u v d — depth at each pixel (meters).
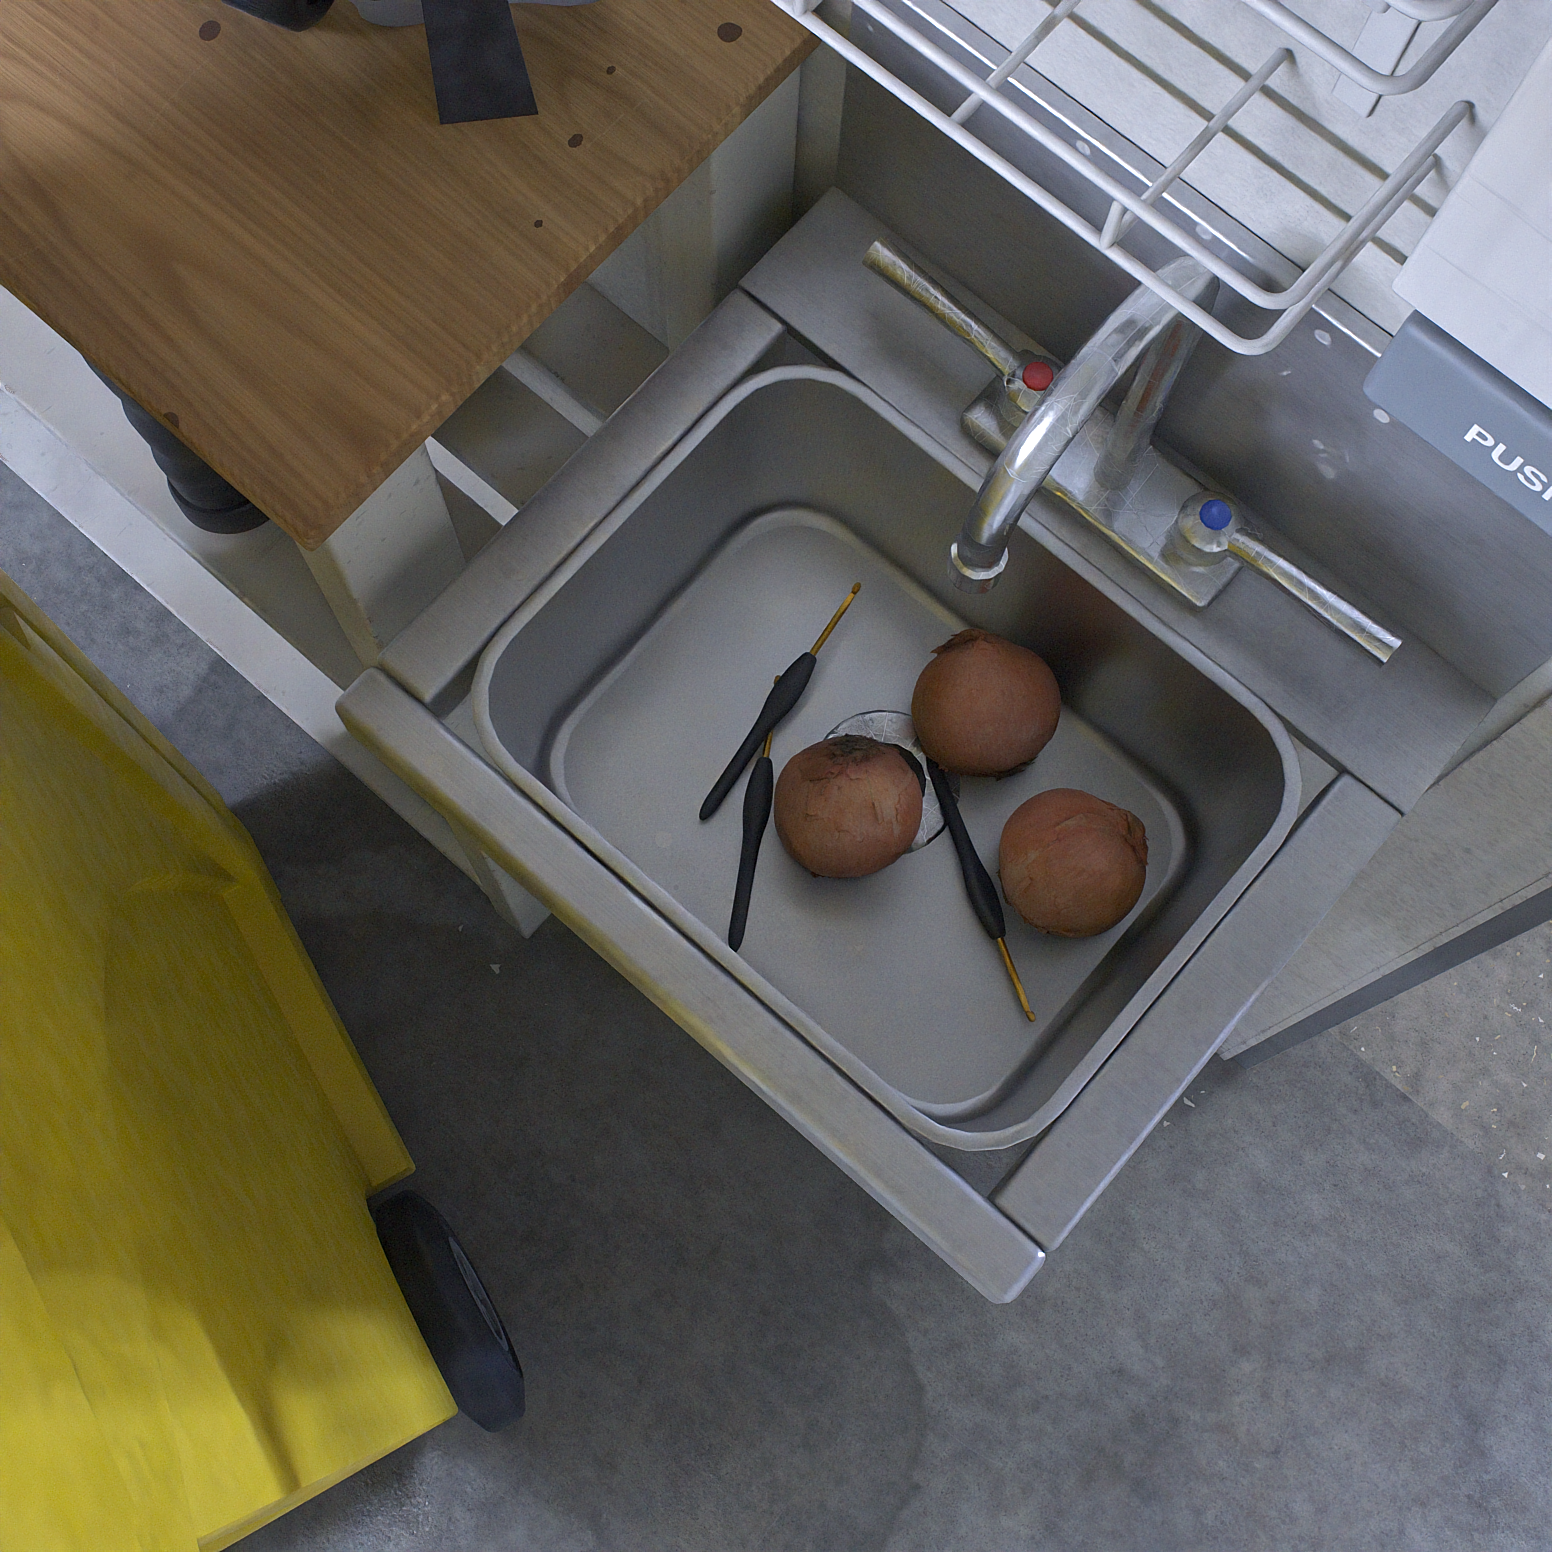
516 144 0.885
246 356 0.856
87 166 0.880
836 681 1.071
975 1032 1.021
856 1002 1.024
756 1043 0.894
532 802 0.925
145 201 0.876
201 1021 1.263
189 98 0.890
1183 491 0.951
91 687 1.317
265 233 0.872
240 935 1.656
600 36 0.900
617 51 0.898
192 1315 0.863
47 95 0.890
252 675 1.752
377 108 0.889
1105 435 0.959
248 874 1.658
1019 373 0.934
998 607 1.038
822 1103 0.887
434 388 0.853
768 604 1.082
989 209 0.923
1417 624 0.938
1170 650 0.947
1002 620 1.046
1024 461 0.727
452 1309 1.499
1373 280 0.785
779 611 1.081
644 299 1.350
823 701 1.068
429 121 0.887
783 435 1.028
